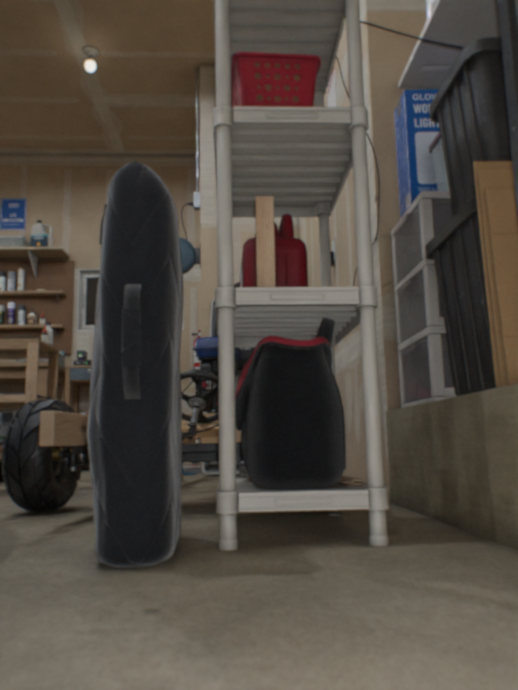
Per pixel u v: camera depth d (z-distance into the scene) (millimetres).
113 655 585
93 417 1025
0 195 5856
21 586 885
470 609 719
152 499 993
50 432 1549
